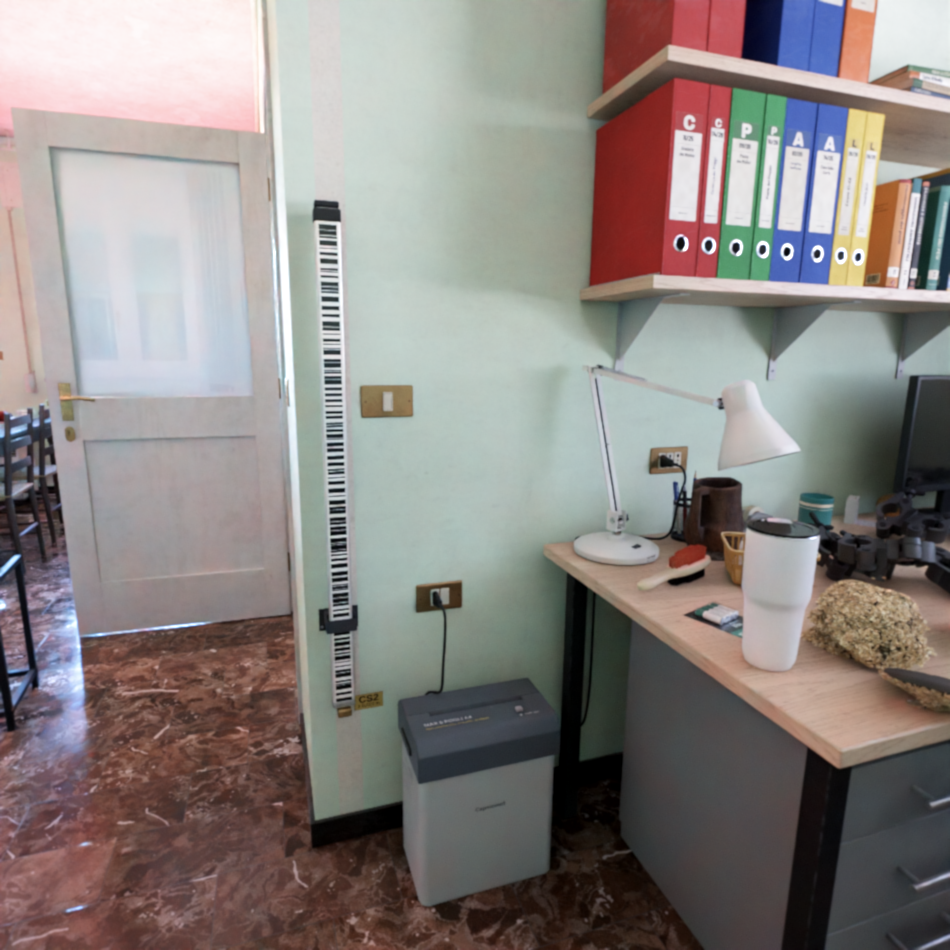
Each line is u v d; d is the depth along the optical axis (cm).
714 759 119.9
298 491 138.1
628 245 129.7
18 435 363.6
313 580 139.5
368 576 143.5
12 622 275.1
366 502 139.9
